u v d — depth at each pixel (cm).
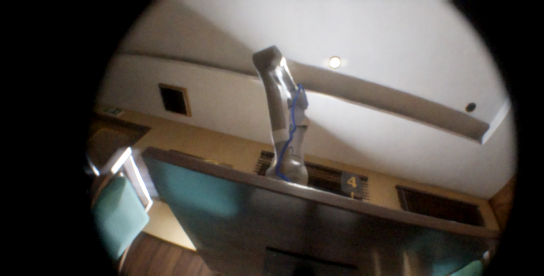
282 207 40.1
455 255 44.3
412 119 203.8
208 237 61.1
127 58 196.7
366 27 168.0
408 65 183.5
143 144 213.1
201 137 241.1
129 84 222.8
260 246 57.7
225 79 202.1
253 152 239.7
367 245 46.0
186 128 247.8
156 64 199.4
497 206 238.0
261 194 38.1
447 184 251.7
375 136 220.5
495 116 195.8
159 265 130.2
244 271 83.9
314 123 222.1
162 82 215.0
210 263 86.4
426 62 177.8
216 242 62.9
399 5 149.9
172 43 203.5
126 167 63.7
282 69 59.1
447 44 161.8
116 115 233.5
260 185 37.0
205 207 46.4
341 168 249.5
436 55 171.1
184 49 207.3
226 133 255.0
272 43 191.8
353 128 218.2
